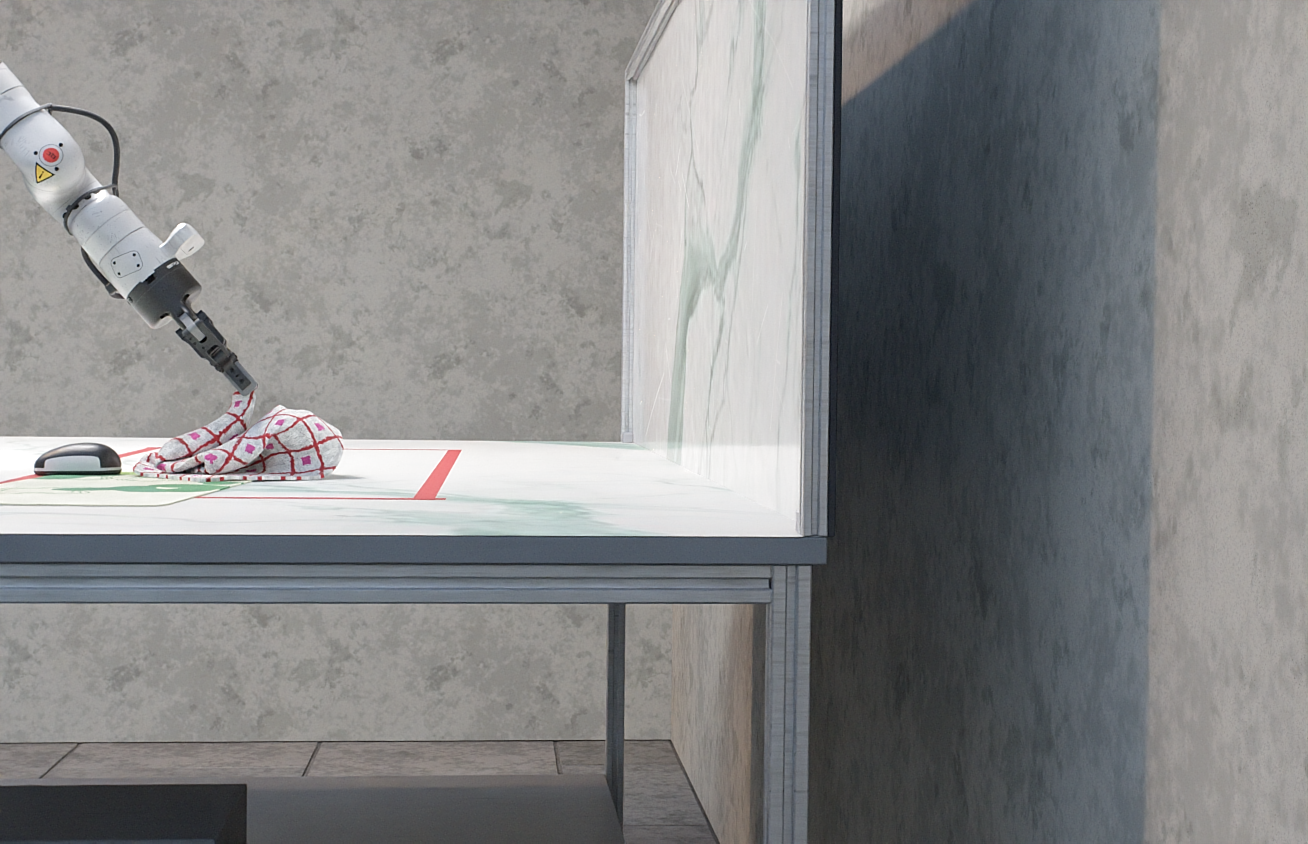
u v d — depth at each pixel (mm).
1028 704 1599
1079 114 1476
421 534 1419
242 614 4700
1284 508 1085
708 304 2218
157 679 4685
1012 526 1654
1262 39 1123
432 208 4717
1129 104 1359
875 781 2234
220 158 4669
